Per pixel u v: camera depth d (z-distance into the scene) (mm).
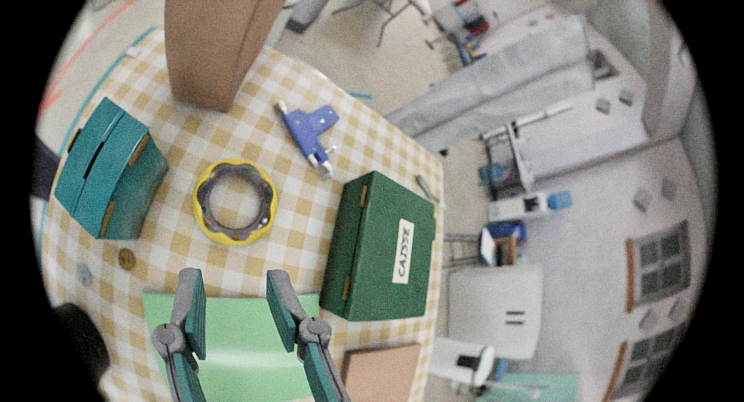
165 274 131
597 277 1466
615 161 1620
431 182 511
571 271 1841
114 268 81
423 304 276
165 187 152
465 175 2588
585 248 1780
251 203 225
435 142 1594
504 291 1322
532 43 657
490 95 1059
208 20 91
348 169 342
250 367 150
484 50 4583
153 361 72
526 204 2558
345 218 281
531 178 2322
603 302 1228
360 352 252
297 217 263
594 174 1923
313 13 1086
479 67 901
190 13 76
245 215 216
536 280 1144
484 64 875
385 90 1793
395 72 2028
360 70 1622
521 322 1126
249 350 160
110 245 84
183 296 54
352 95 1473
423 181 461
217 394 104
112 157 62
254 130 245
